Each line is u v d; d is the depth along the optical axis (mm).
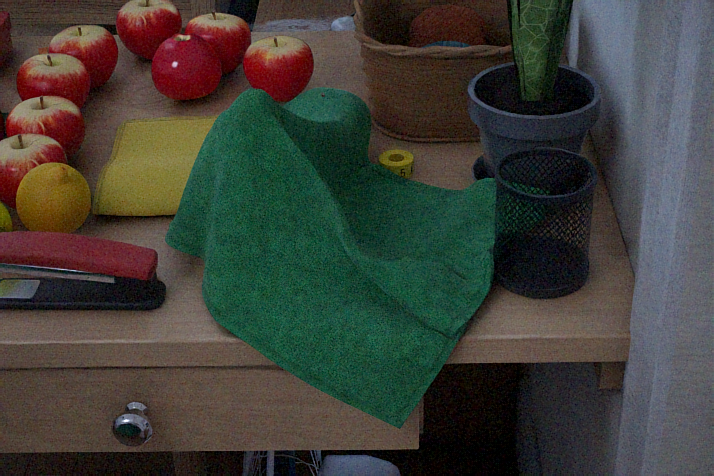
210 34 1326
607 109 1141
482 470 1878
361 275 993
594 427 1241
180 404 1006
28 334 971
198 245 1035
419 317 950
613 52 1106
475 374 1855
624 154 1060
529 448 1745
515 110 1068
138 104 1319
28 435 1027
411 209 1107
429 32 1318
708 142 789
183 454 1583
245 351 964
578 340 953
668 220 833
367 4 1346
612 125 1116
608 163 1139
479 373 1854
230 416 1012
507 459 1898
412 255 1045
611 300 989
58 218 1050
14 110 1175
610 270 1025
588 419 1279
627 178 1048
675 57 813
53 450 1036
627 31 1039
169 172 1133
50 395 1003
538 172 1020
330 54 1417
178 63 1271
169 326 975
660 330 872
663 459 939
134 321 982
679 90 812
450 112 1203
